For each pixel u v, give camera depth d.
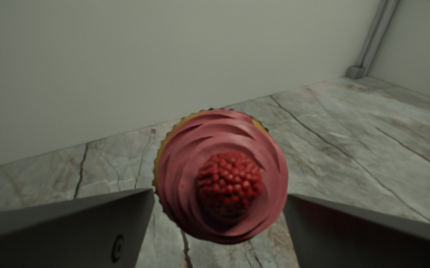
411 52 0.657
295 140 0.481
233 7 0.464
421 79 0.653
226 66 0.535
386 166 0.415
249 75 0.583
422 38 0.626
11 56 0.344
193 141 0.087
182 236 0.307
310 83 0.716
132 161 0.429
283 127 0.521
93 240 0.055
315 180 0.388
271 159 0.082
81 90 0.416
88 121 0.454
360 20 0.663
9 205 0.348
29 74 0.366
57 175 0.400
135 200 0.084
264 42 0.548
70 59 0.381
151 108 0.504
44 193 0.367
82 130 0.458
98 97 0.437
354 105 0.606
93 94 0.430
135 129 0.514
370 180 0.388
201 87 0.535
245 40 0.520
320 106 0.602
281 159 0.094
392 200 0.354
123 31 0.395
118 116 0.478
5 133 0.397
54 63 0.374
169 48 0.449
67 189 0.374
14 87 0.367
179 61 0.474
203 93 0.547
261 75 0.602
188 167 0.077
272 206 0.080
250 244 0.297
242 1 0.466
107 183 0.384
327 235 0.068
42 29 0.343
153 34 0.421
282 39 0.568
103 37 0.386
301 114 0.569
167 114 0.532
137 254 0.088
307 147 0.462
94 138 0.480
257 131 0.092
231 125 0.089
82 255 0.050
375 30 0.698
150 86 0.475
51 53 0.365
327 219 0.068
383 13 0.667
